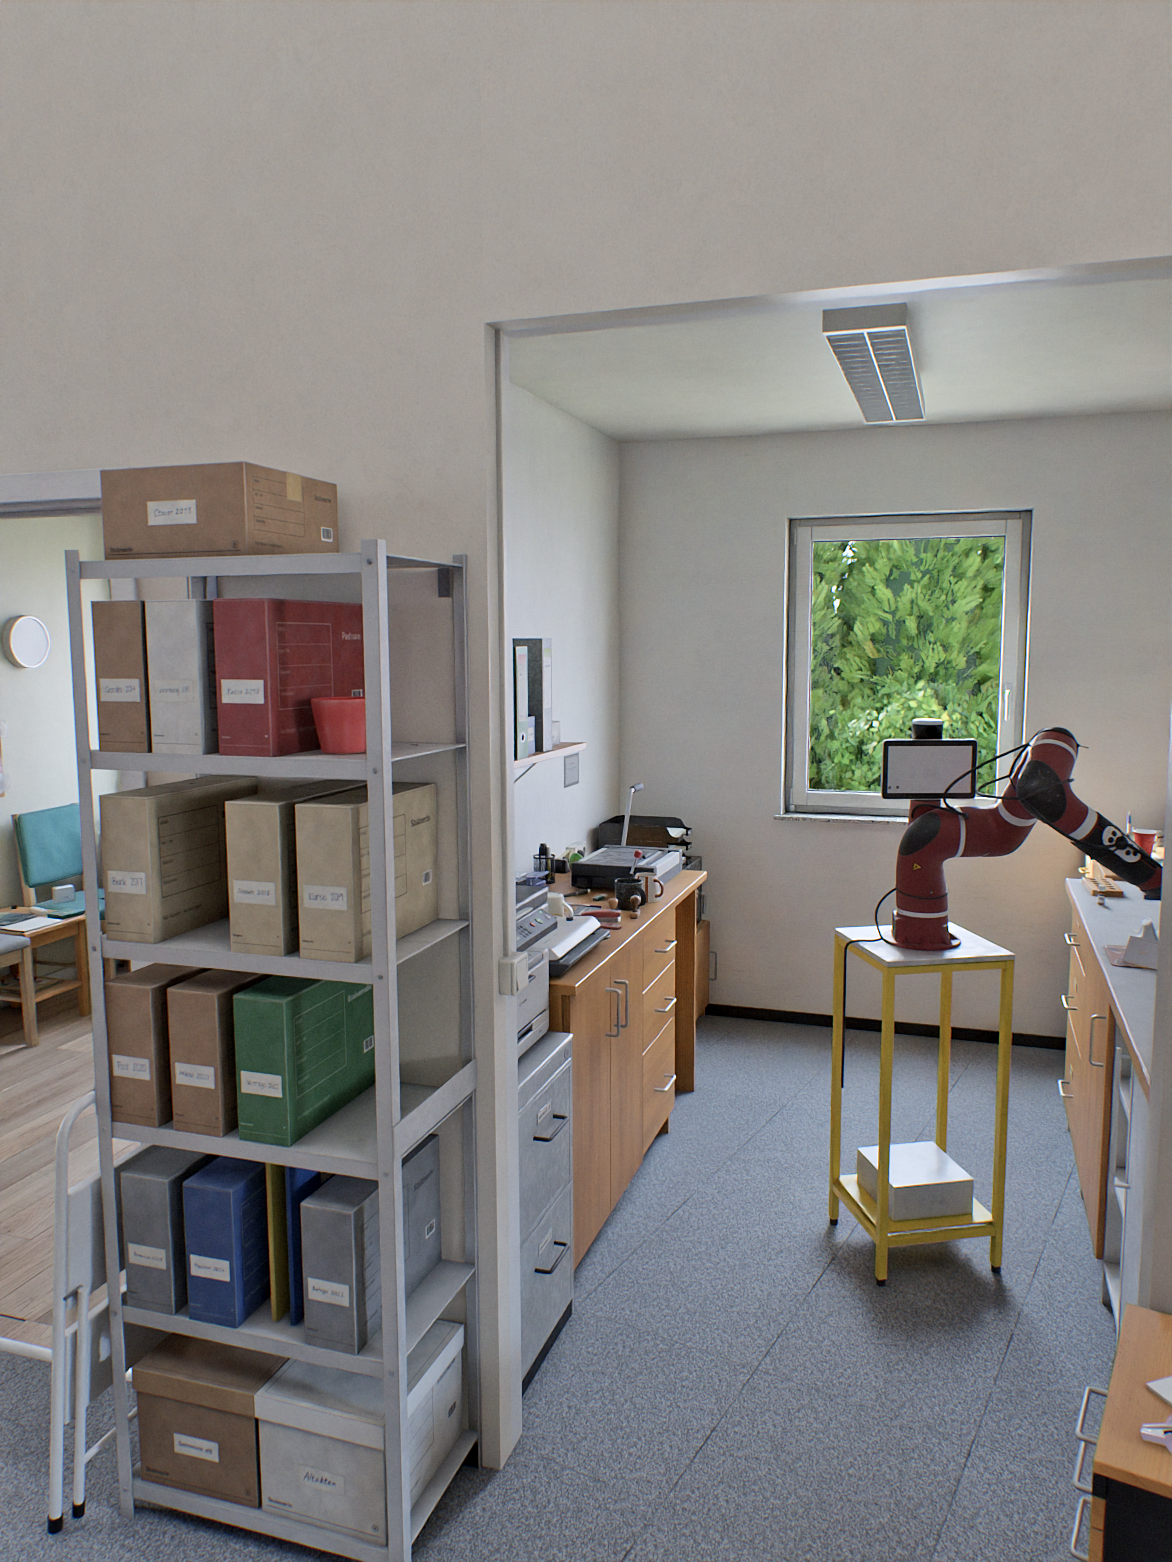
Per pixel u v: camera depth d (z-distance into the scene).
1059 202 1.781
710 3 1.909
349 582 2.243
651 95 1.957
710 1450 2.424
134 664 2.011
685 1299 2.982
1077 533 4.554
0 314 2.431
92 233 2.336
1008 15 1.774
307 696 2.042
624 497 5.114
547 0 1.994
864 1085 4.416
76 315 2.371
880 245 1.870
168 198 2.272
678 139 1.951
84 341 2.372
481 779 2.202
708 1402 2.577
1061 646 4.619
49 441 2.428
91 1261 2.202
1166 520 4.450
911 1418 2.521
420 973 2.293
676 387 3.983
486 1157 2.294
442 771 2.226
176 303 2.294
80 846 5.714
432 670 2.208
